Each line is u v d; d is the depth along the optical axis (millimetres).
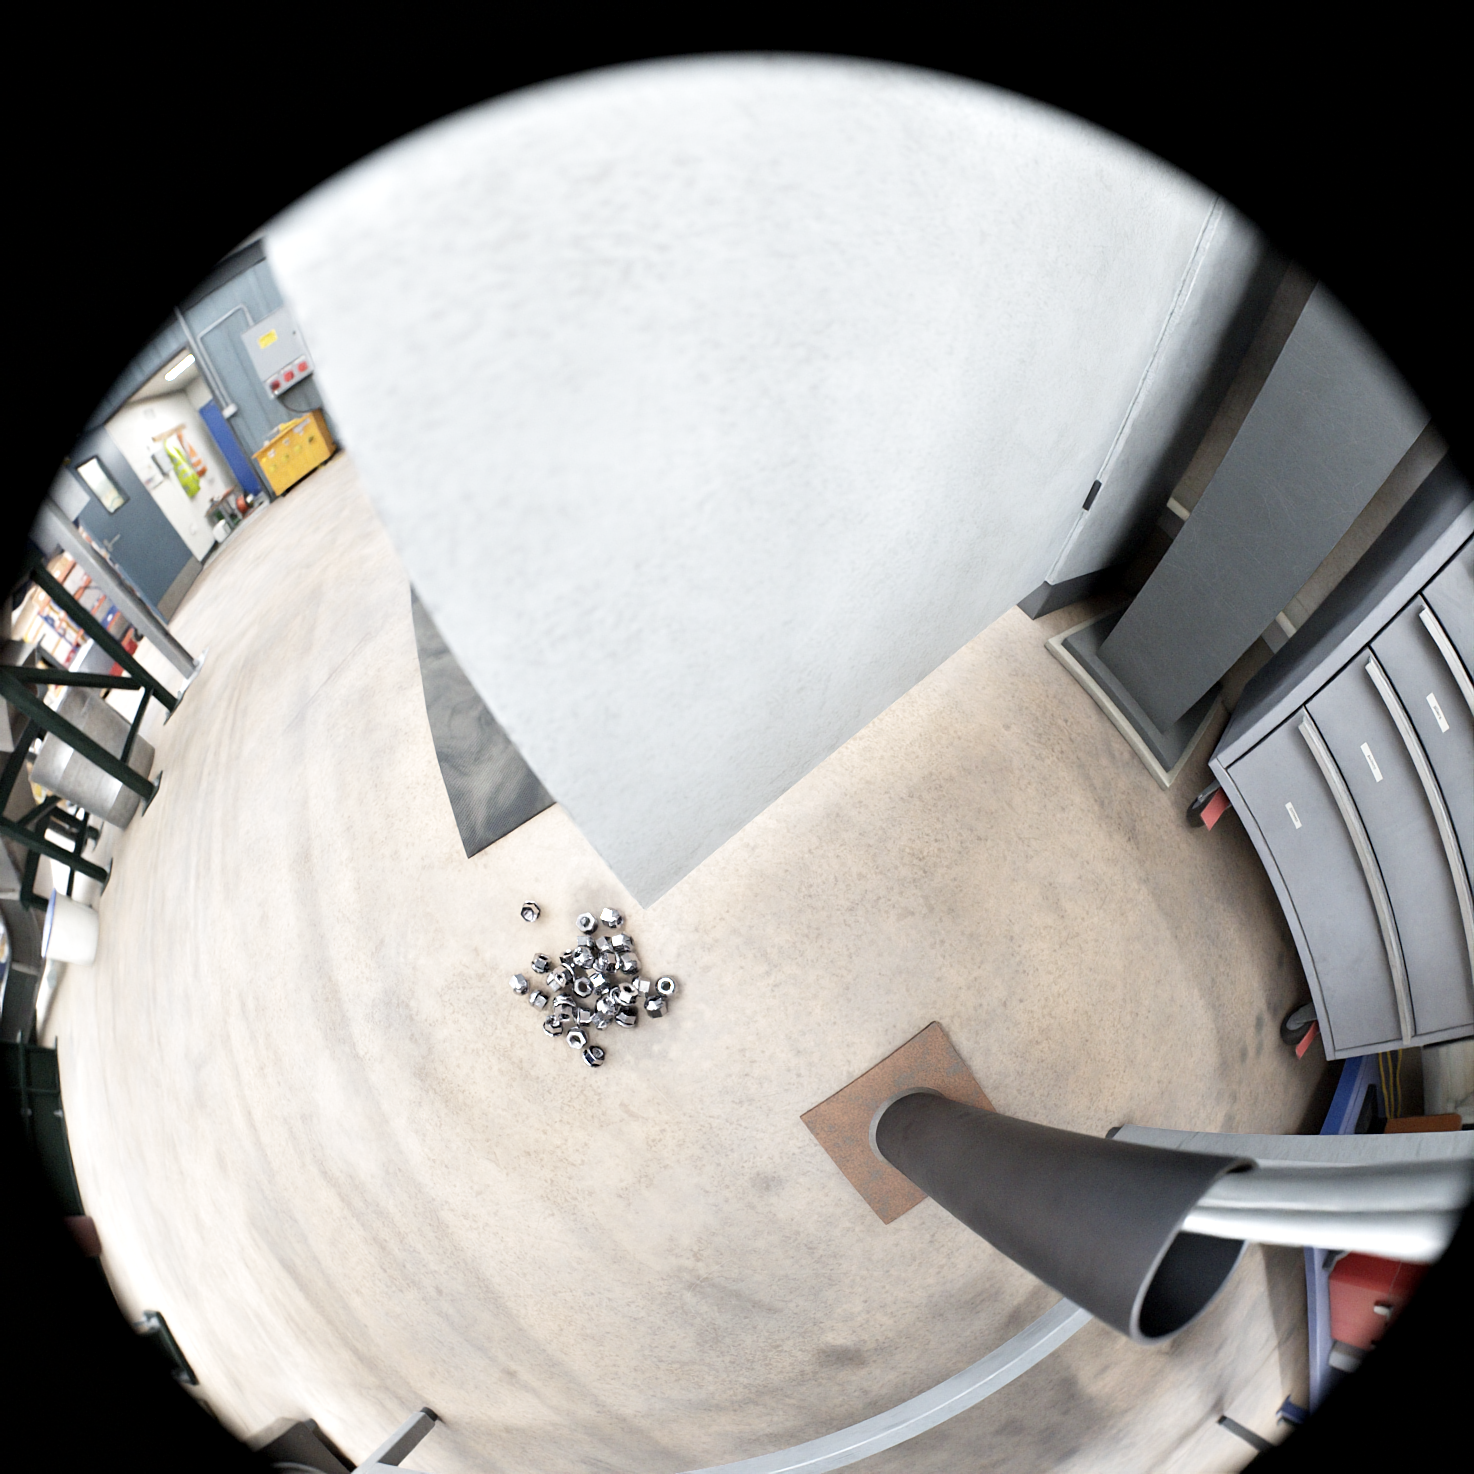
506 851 555
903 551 267
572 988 488
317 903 510
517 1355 285
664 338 72
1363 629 145
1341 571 278
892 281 74
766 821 580
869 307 86
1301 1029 390
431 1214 368
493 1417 200
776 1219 413
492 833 559
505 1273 350
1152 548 692
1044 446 255
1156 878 569
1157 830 599
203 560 1439
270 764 598
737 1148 445
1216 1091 436
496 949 511
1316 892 340
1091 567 670
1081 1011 501
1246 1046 459
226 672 729
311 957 479
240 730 635
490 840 555
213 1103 328
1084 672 682
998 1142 238
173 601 1081
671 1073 474
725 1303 363
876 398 136
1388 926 187
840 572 241
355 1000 467
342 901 515
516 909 530
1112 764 638
